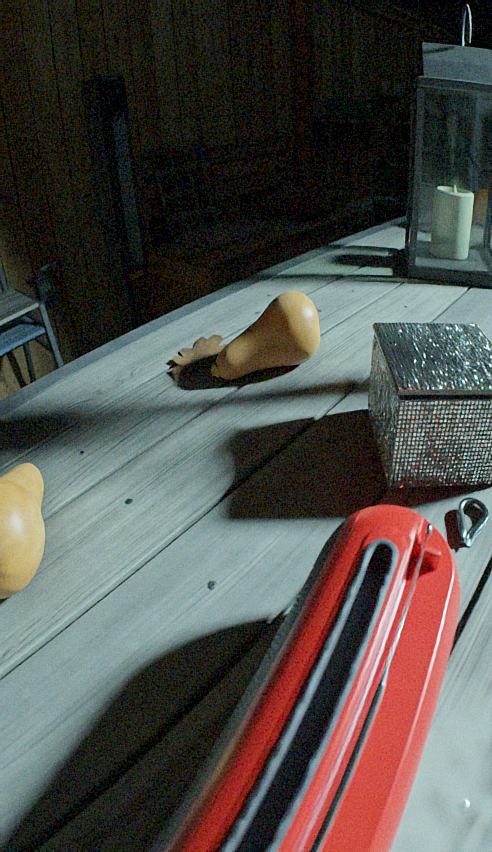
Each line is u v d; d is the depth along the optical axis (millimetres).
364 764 124
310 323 421
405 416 282
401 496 308
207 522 305
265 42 2273
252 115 2419
